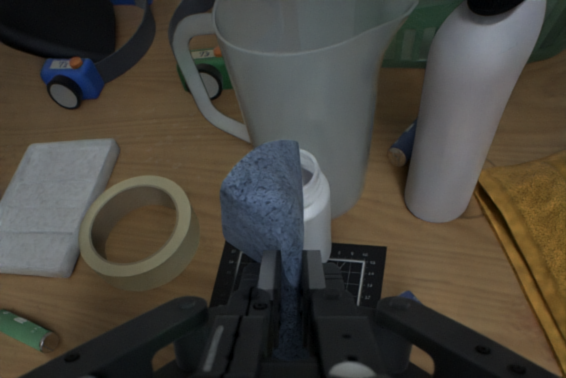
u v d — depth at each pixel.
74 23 0.438
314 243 0.282
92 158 0.396
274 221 0.148
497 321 0.288
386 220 0.328
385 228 0.326
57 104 0.448
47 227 0.369
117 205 0.359
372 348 0.087
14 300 0.362
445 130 0.236
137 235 0.363
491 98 0.209
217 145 0.382
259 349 0.088
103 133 0.415
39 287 0.362
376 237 0.324
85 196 0.380
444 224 0.319
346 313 0.111
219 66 0.376
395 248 0.319
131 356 0.099
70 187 0.388
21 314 0.356
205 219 0.356
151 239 0.359
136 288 0.338
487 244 0.308
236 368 0.082
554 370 0.271
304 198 0.246
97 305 0.345
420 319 0.107
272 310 0.125
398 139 0.332
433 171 0.271
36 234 0.376
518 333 0.283
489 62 0.193
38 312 0.353
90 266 0.329
